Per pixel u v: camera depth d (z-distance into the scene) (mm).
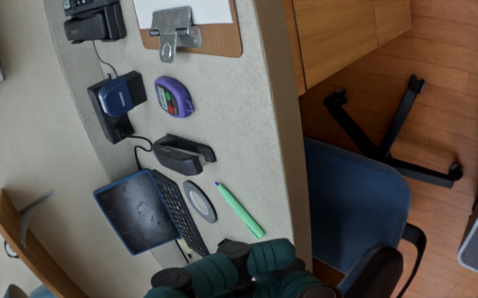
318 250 893
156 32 340
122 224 752
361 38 425
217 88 334
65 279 678
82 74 639
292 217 360
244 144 352
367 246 706
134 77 472
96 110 635
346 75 1009
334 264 860
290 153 319
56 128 643
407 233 679
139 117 603
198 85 361
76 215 738
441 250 996
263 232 427
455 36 613
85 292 798
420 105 832
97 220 792
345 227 745
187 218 678
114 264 866
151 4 337
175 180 625
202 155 411
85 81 651
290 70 283
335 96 1043
